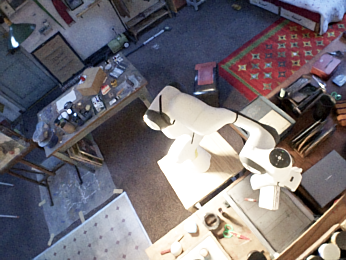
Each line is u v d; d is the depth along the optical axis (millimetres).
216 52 3069
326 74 1481
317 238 581
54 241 2350
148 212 2204
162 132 2656
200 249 1102
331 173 1196
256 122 750
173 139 2555
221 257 1052
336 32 2600
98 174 2633
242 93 2577
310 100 1377
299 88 1466
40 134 1903
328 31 2649
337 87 1471
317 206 1156
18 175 2354
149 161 2505
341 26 2624
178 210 2121
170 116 768
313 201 1177
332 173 1194
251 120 749
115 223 2248
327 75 1479
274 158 649
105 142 2860
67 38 3493
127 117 2964
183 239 1209
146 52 3578
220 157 1350
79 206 2486
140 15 3667
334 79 1495
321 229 589
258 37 2967
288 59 2619
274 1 2948
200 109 706
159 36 3699
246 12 3336
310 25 2700
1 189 3062
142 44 3673
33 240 2438
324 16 2387
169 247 1209
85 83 2190
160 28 3818
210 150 1395
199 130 722
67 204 2551
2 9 2581
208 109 717
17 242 2491
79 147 2429
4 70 3217
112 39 3970
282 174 660
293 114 1482
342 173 1174
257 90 2533
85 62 3965
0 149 1931
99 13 3512
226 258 1043
